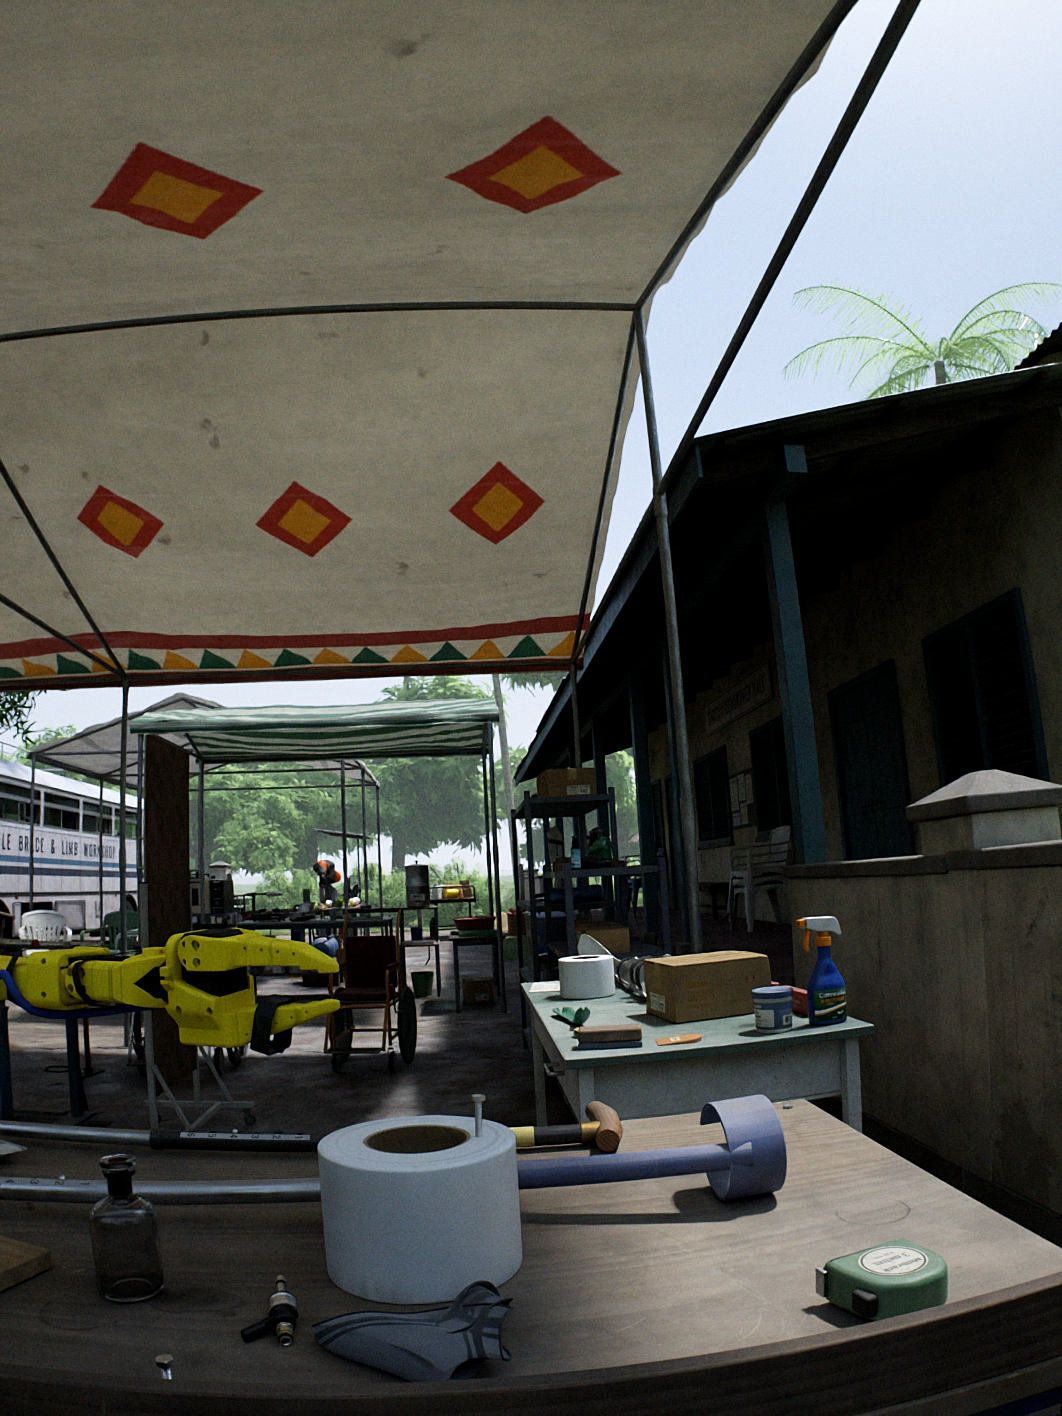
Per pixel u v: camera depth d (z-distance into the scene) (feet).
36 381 12.050
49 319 11.130
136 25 4.677
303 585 16.829
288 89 5.750
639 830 23.898
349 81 5.764
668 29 5.459
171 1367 1.451
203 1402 1.144
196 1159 2.870
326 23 5.003
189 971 1.545
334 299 11.544
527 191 8.004
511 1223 1.978
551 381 13.145
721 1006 6.209
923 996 8.179
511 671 20.433
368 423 13.326
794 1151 2.739
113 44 4.859
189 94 5.608
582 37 5.458
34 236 7.600
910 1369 1.243
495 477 14.871
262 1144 2.917
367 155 6.869
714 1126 3.134
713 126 6.993
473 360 12.588
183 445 13.291
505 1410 1.186
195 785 86.913
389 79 5.796
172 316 11.306
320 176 7.176
